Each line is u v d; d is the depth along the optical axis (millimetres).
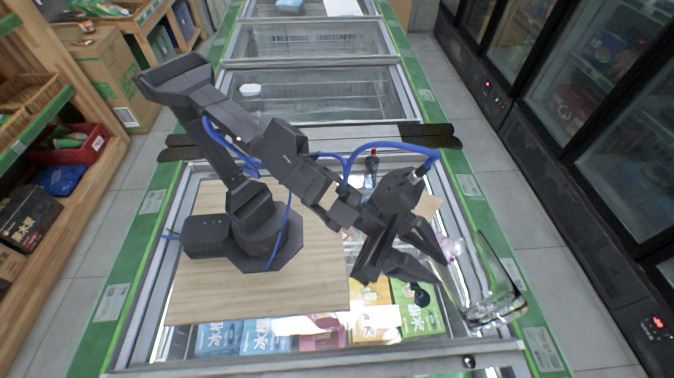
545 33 1669
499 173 1994
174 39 2753
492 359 556
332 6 1772
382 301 784
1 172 1286
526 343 575
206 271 679
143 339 596
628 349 1305
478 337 605
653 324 1191
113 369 553
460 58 2742
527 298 639
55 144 1776
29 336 1314
